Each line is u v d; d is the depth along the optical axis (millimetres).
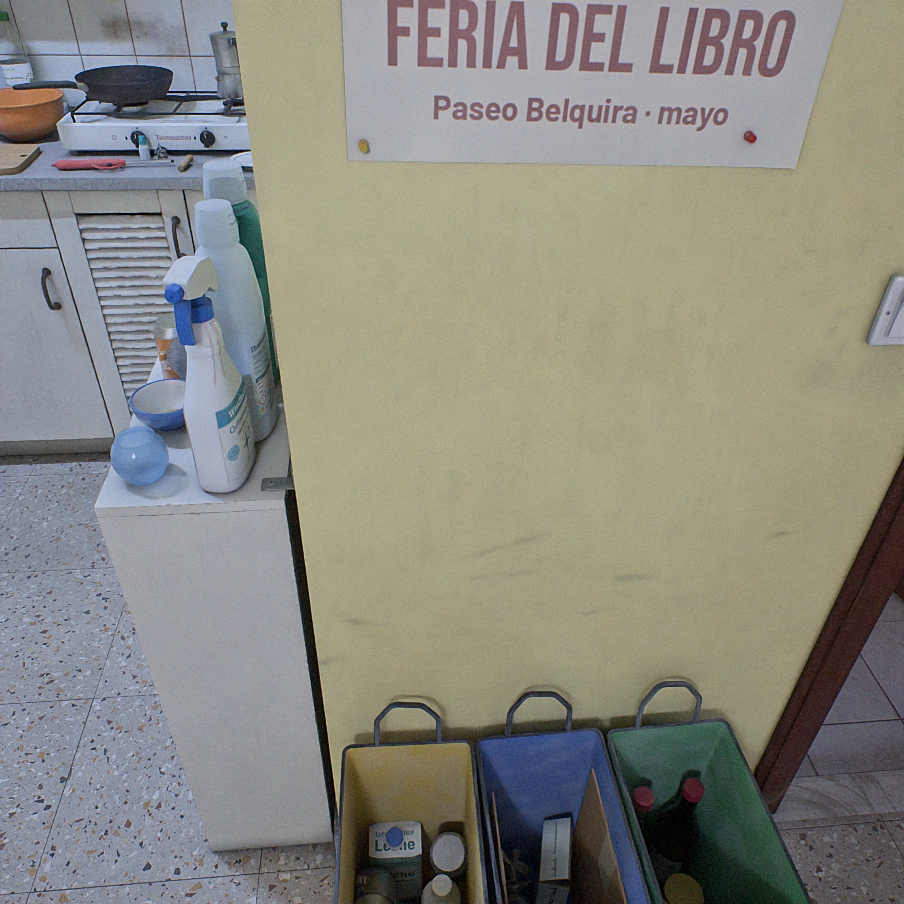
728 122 699
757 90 685
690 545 1030
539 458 916
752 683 1236
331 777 1447
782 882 1054
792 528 1029
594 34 646
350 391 836
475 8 626
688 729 1208
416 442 885
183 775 1545
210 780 1286
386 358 815
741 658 1193
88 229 1912
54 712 1653
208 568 994
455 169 703
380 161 693
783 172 733
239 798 1327
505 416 875
